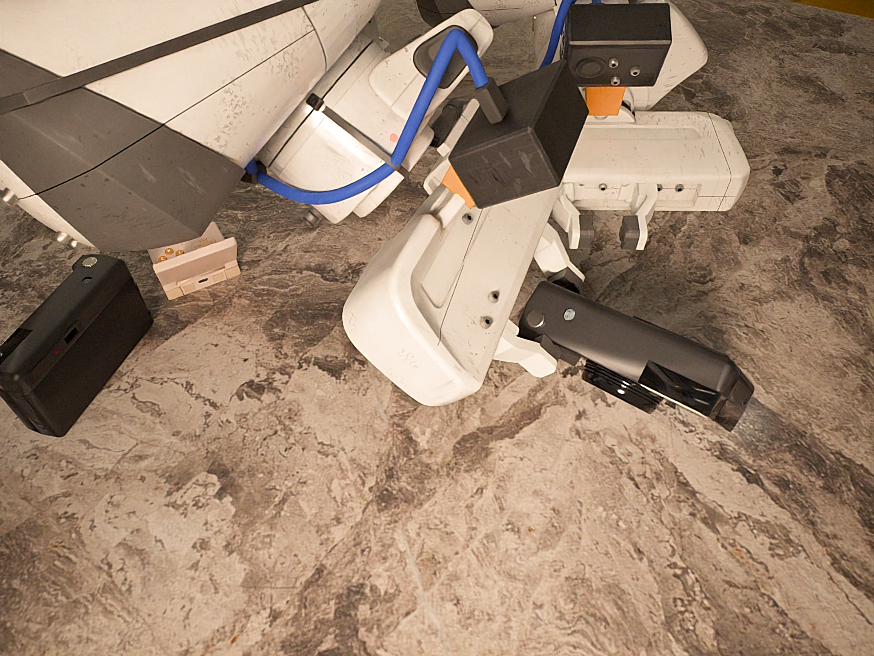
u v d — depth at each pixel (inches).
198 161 8.98
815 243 23.80
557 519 16.96
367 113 12.68
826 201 25.41
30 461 18.68
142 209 8.72
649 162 18.42
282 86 9.57
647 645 14.84
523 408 19.34
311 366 20.69
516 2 20.53
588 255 23.77
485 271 14.26
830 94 30.80
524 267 15.11
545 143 11.57
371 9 10.41
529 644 14.94
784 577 15.76
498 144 11.66
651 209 18.02
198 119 8.75
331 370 20.56
